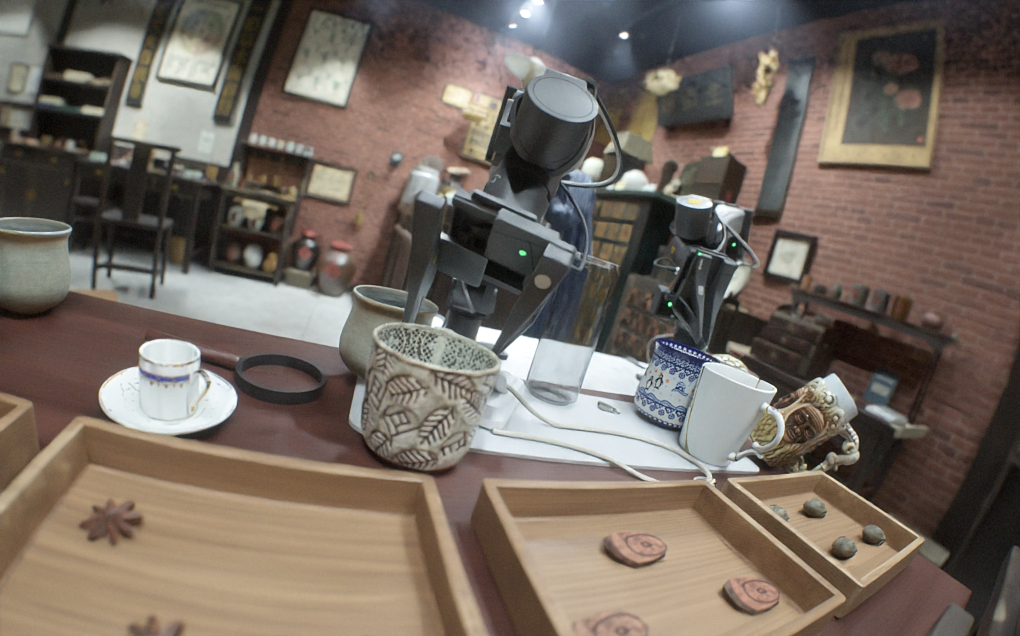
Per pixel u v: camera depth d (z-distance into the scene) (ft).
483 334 3.176
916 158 4.692
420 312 1.196
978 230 3.812
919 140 4.624
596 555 0.767
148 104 9.404
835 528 1.077
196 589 0.412
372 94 11.906
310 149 11.435
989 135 3.565
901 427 3.627
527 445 1.185
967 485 3.489
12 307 0.731
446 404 0.840
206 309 8.018
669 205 8.759
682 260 2.029
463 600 0.482
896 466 4.521
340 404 1.097
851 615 0.688
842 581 0.700
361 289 1.296
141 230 10.462
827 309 6.117
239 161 11.085
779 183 7.260
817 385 1.431
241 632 0.387
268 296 10.384
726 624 0.624
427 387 0.823
